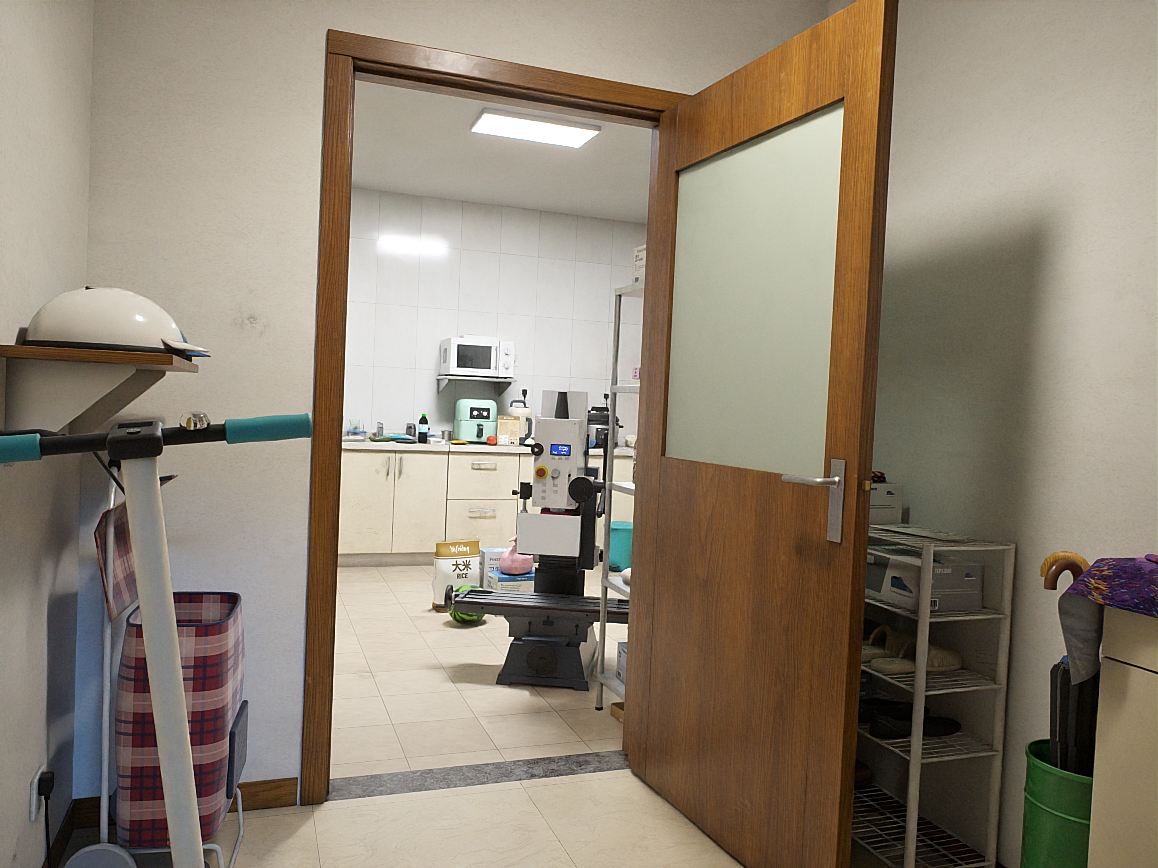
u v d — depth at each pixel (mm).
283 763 2425
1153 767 1413
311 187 2379
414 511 5897
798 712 2029
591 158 5209
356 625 4366
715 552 2362
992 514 2195
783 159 2165
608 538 3288
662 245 2674
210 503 2330
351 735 2957
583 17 2620
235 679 2093
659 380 2667
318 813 2398
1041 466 2063
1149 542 1809
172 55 2249
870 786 2579
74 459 2136
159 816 1939
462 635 4271
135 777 1923
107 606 1892
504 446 6098
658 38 2705
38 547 1804
